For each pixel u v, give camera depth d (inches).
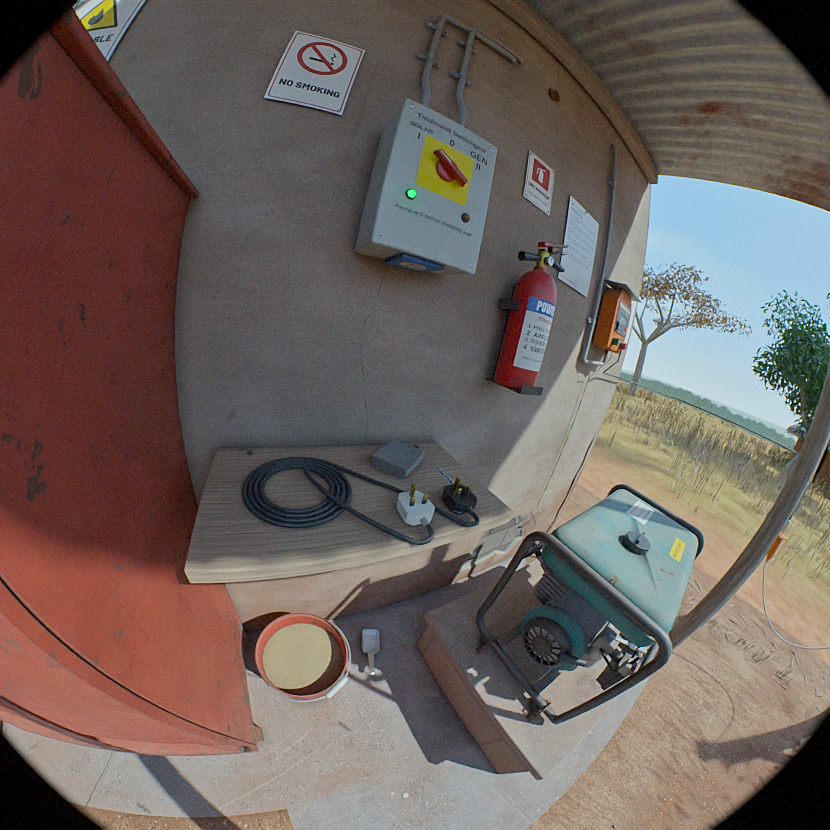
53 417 3.81
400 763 14.34
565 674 19.24
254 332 16.45
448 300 22.26
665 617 10.60
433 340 23.06
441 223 14.92
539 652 18.61
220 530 10.94
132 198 5.57
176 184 8.54
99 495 5.84
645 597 12.62
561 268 22.79
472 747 16.46
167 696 5.16
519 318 22.51
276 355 17.75
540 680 17.64
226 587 22.69
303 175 13.62
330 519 13.81
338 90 11.17
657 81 10.49
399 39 10.08
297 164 13.09
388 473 19.90
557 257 26.16
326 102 11.39
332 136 13.03
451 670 23.53
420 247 15.03
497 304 24.84
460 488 16.78
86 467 5.30
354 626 32.81
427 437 26.96
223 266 13.82
